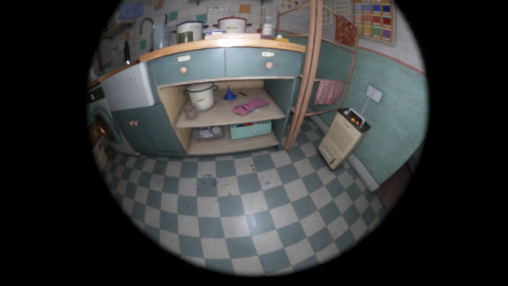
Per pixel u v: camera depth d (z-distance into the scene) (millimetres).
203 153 772
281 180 722
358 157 682
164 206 352
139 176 444
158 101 478
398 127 313
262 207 528
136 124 432
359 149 689
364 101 663
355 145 564
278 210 504
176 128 634
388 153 366
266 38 468
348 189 529
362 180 548
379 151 463
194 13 666
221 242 259
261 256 189
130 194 245
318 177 710
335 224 301
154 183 475
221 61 473
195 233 269
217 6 694
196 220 361
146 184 424
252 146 886
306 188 639
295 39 1054
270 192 634
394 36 220
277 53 519
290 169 809
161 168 627
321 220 372
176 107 672
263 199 584
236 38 417
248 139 952
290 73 595
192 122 656
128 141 481
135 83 342
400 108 304
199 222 355
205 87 727
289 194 611
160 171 598
